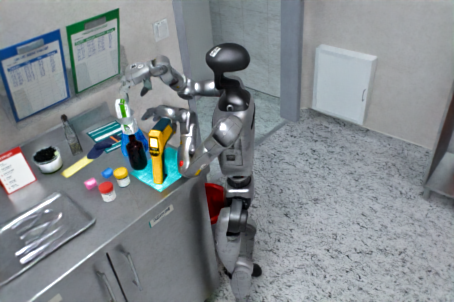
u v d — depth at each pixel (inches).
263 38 123.66
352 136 118.93
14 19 52.18
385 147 113.55
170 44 74.64
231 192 59.47
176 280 63.01
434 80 95.93
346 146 115.31
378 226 90.67
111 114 69.78
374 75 105.45
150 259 55.80
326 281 80.17
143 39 69.41
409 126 106.55
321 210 95.81
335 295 77.55
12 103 54.20
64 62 56.72
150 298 59.19
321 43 111.08
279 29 117.94
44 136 60.44
